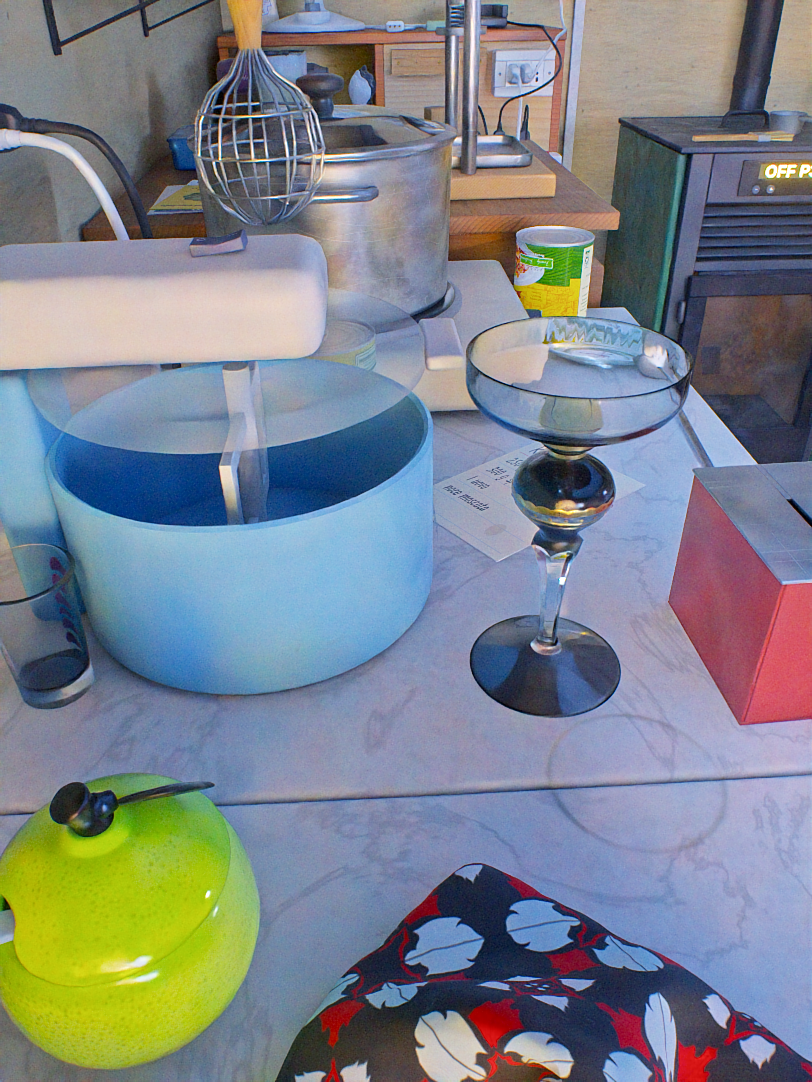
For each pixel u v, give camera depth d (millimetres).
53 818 243
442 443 661
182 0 1455
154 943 243
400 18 1882
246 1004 297
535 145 1280
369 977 282
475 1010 237
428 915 299
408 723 410
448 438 668
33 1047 285
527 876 338
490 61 1660
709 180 1596
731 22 1913
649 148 1737
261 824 362
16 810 372
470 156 935
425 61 1628
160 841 258
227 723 412
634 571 513
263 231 628
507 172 954
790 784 374
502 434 672
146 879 249
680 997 267
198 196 986
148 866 251
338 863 345
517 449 648
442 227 681
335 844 353
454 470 624
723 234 1653
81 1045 246
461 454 645
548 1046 221
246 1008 296
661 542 539
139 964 240
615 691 426
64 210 841
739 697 402
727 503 407
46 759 395
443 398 669
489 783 379
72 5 882
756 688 390
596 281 950
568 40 1921
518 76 1567
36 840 258
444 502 583
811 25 1923
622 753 392
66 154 467
